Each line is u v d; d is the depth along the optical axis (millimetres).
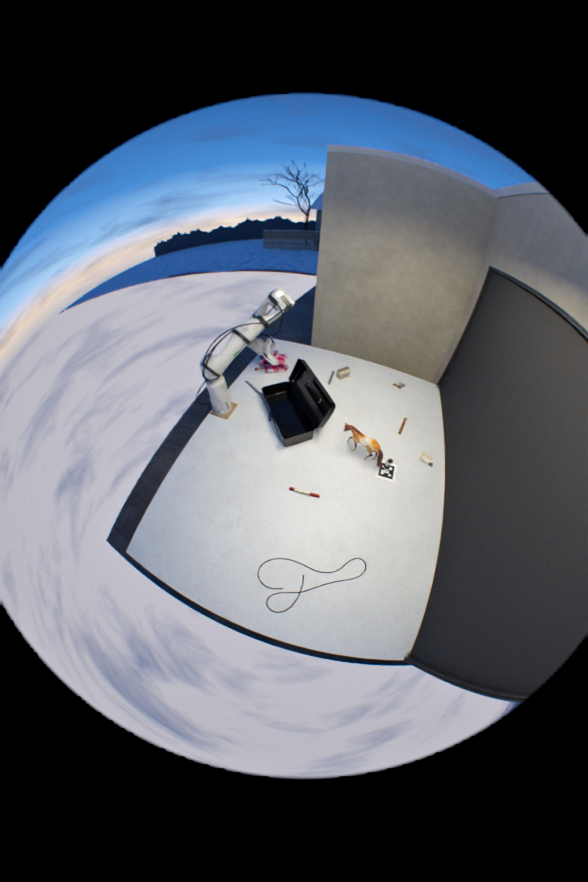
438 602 563
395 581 697
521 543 334
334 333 1995
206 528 793
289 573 718
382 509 880
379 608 633
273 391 1208
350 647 537
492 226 597
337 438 1081
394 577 707
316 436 1081
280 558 747
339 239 1245
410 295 1433
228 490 898
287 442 1002
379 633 568
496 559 406
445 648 357
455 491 824
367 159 551
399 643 530
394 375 1405
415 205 788
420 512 869
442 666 300
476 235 751
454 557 627
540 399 392
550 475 307
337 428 1116
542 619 121
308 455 1019
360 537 809
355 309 1725
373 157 518
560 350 282
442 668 292
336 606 645
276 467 975
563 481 253
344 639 560
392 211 906
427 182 565
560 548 189
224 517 828
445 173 412
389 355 1970
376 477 967
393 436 1105
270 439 1059
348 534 816
